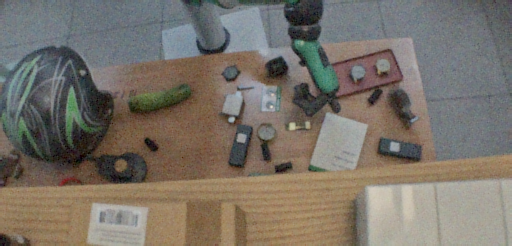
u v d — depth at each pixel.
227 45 1.716
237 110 0.969
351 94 0.975
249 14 1.763
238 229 0.376
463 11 1.958
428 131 0.917
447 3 1.985
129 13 2.235
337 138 0.935
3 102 0.823
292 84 1.005
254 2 0.814
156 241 0.359
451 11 1.967
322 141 0.938
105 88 1.077
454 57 1.880
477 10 1.949
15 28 2.341
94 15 2.270
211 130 0.994
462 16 1.949
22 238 0.440
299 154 0.943
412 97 0.951
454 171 0.413
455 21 1.944
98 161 0.907
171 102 1.007
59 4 2.346
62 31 2.268
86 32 2.236
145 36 2.163
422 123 0.926
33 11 2.364
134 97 1.005
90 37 2.219
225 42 1.713
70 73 0.846
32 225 0.459
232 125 0.990
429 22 1.962
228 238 0.351
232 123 0.992
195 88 1.038
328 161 0.920
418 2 2.009
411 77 0.968
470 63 1.858
